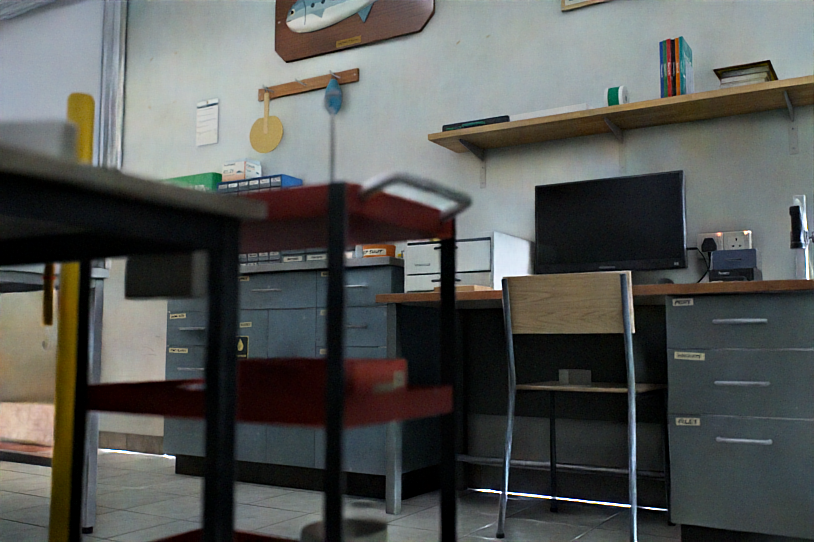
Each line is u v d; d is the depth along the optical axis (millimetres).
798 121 2661
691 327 2234
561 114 2836
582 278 2341
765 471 2108
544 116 2869
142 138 4360
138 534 2414
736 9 2792
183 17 4264
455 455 1477
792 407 2086
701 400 2205
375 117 3560
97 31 2640
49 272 1738
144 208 1088
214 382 1194
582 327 2353
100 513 2710
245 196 1322
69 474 1738
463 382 3165
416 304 2862
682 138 2854
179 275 1347
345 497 2999
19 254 1486
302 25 3761
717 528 2223
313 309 3114
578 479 2950
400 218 1352
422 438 3077
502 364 3121
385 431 2900
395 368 1404
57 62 2748
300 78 3806
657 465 2812
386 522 2583
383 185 1229
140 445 4175
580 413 2944
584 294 2341
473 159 3287
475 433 3187
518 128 2945
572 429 2982
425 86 3436
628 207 2778
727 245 2715
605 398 2900
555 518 2647
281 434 3148
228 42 4075
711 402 2191
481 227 3244
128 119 4433
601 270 2812
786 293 2115
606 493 2893
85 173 969
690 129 2842
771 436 2107
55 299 4475
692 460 2205
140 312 4261
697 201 2811
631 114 2762
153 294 1377
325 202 1234
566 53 3110
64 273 1773
